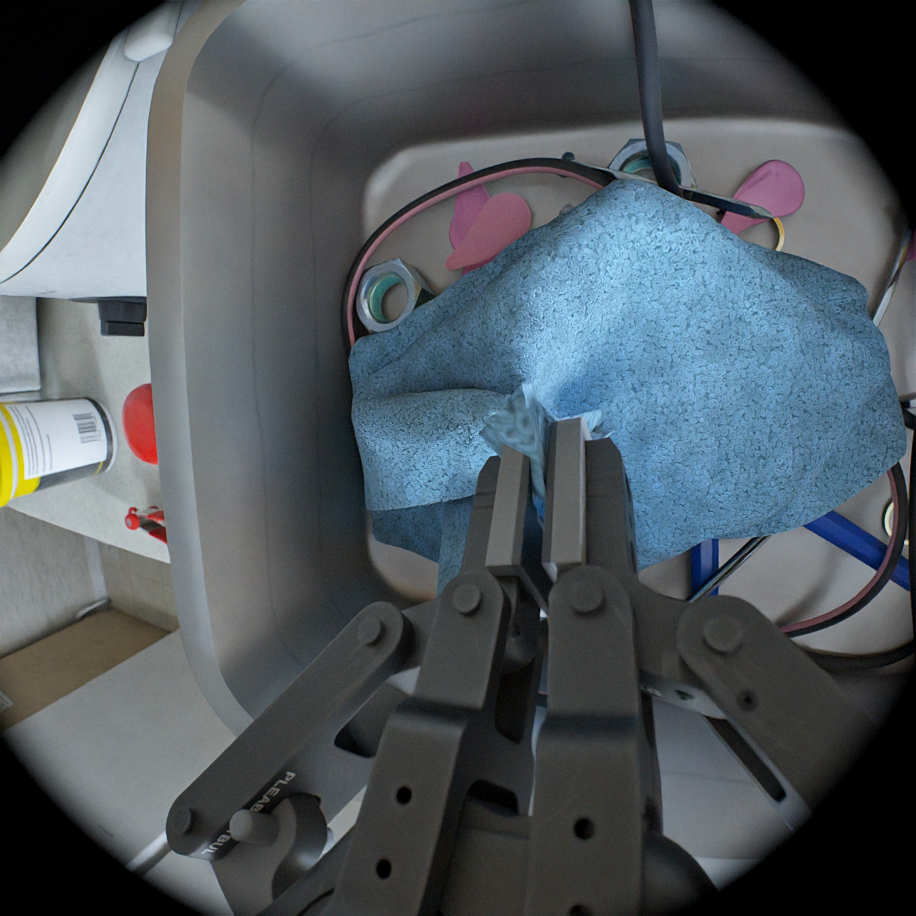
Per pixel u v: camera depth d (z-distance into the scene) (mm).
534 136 175
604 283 121
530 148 178
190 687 1409
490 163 184
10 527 1596
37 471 351
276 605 179
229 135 135
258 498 165
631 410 134
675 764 134
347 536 219
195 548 145
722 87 133
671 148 145
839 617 152
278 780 71
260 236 153
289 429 177
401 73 144
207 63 118
